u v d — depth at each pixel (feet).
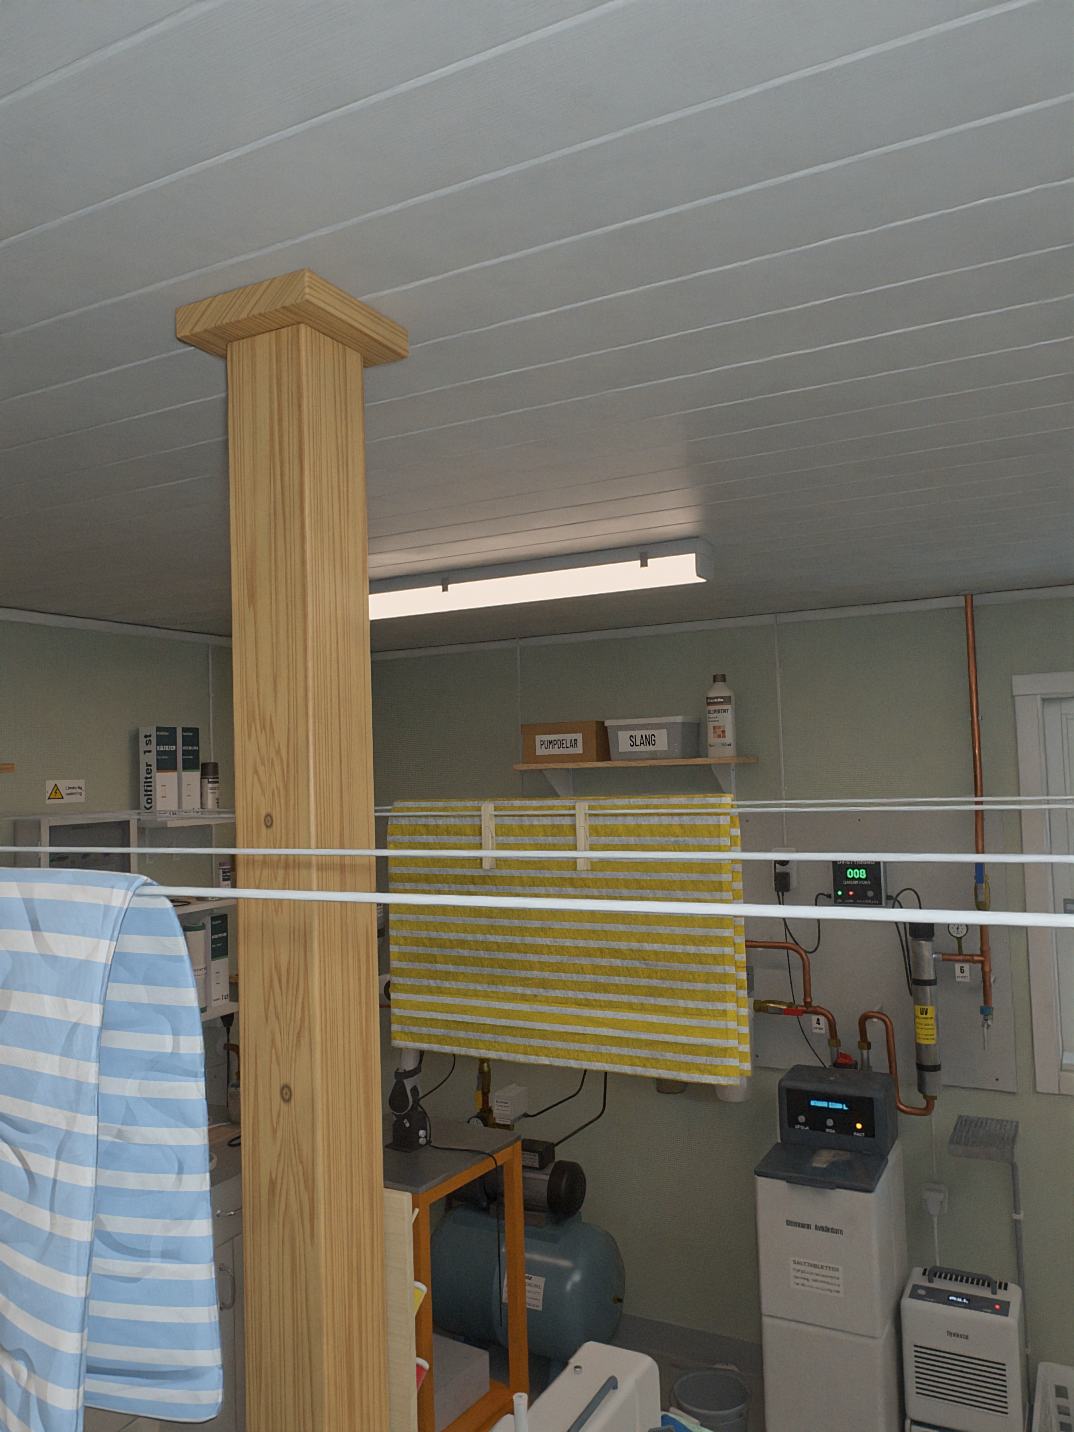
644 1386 4.782
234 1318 8.814
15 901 1.653
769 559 7.834
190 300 3.295
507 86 2.314
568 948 4.519
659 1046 4.321
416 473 5.286
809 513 6.417
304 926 3.160
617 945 4.420
